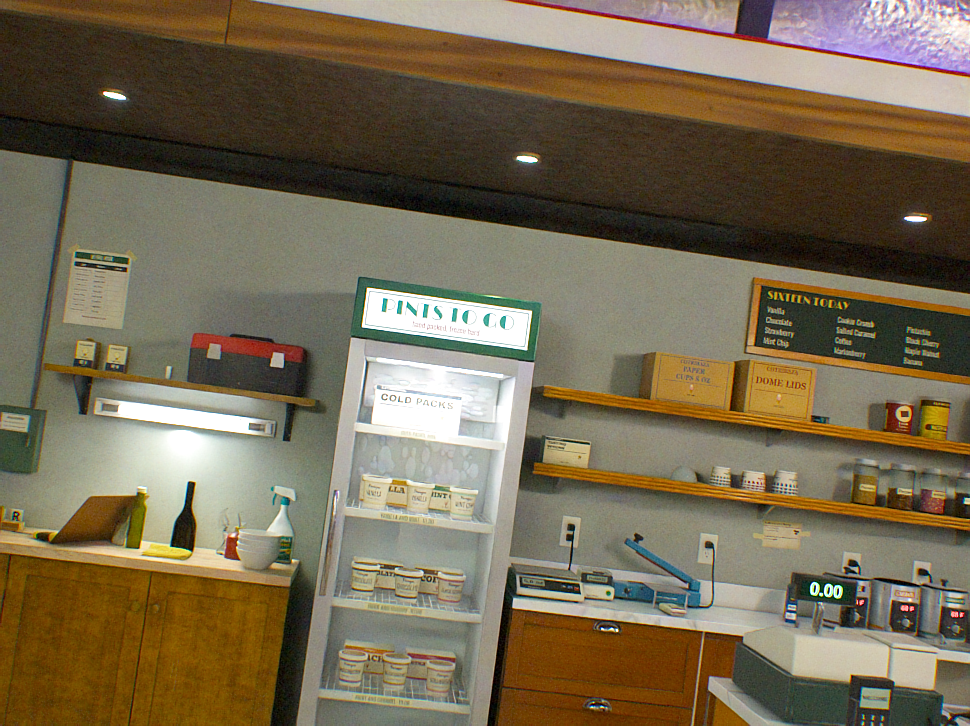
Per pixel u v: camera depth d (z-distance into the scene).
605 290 4.431
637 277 4.445
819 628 2.603
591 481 4.393
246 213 4.321
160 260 4.284
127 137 4.147
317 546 4.289
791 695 2.550
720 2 3.084
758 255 4.460
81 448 4.228
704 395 4.213
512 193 4.264
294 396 4.093
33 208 4.251
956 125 3.062
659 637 3.961
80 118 3.995
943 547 4.506
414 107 3.274
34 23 2.956
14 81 3.594
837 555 4.466
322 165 4.205
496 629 3.761
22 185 4.251
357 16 2.938
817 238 4.361
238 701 3.829
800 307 4.483
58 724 3.774
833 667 2.582
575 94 2.972
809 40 3.119
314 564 4.285
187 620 3.826
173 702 3.810
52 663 3.781
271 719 3.848
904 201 3.606
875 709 2.341
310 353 4.319
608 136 3.306
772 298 4.475
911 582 4.485
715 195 3.873
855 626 4.165
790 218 4.076
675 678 3.967
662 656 3.967
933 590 4.234
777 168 3.411
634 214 4.305
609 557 4.386
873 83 3.055
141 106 3.700
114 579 3.803
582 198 4.209
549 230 4.405
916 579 4.485
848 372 4.504
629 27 3.001
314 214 4.344
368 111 3.385
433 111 3.289
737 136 3.129
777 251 4.446
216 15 2.898
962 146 3.061
